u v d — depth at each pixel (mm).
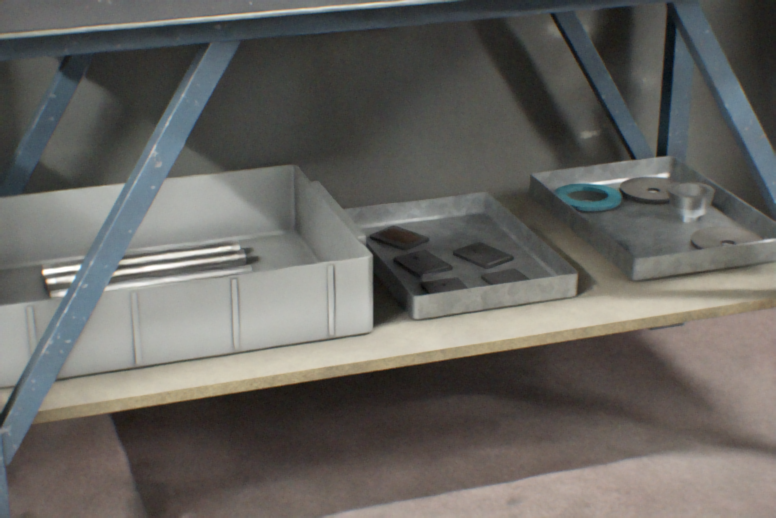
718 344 2809
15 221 2351
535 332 2175
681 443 2480
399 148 2699
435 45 2647
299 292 2106
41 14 1685
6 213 2341
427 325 2196
